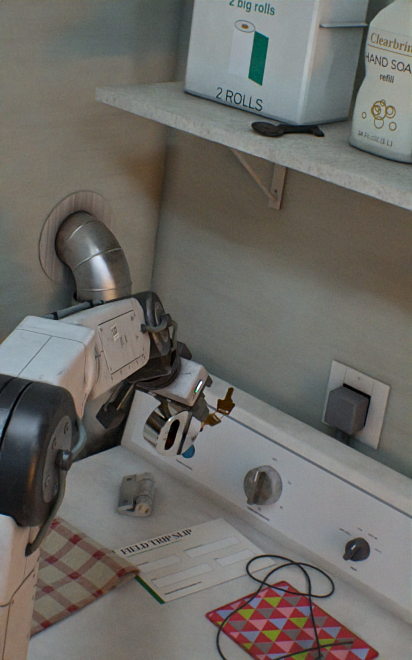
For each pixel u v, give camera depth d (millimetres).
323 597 1631
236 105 1610
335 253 1819
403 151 1423
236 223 1956
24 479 817
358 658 1515
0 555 842
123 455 1945
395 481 1657
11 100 1743
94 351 1002
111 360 1076
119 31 1857
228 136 1474
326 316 1857
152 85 1696
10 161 1784
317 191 1820
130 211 2027
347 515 1675
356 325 1818
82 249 1883
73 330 983
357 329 1818
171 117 1539
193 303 2068
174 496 1843
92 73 1846
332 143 1487
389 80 1416
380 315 1781
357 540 1643
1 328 1895
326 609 1612
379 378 1806
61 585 1575
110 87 1641
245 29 1570
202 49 1629
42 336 966
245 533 1768
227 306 2009
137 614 1546
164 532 1741
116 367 1087
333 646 1532
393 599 1623
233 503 1815
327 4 1496
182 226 2049
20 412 830
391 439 1813
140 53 1909
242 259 1962
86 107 1862
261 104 1578
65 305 1988
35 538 888
